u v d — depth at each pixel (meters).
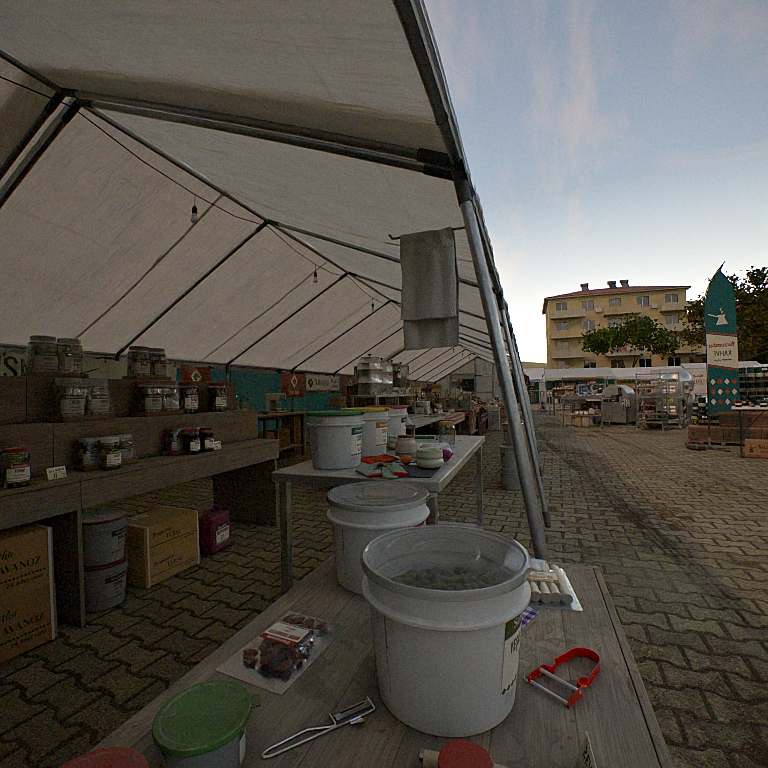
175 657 1.662
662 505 3.686
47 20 1.454
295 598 0.957
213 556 2.749
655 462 5.836
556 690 0.632
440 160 1.443
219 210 3.761
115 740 0.542
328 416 1.663
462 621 0.537
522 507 3.786
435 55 0.929
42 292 3.485
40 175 2.647
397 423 2.321
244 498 3.500
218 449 2.806
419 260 1.728
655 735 0.534
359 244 3.808
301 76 1.293
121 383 2.560
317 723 0.579
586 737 0.483
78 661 1.612
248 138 2.079
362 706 0.608
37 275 3.305
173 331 5.144
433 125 1.299
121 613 2.006
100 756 0.437
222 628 1.876
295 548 2.885
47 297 3.555
